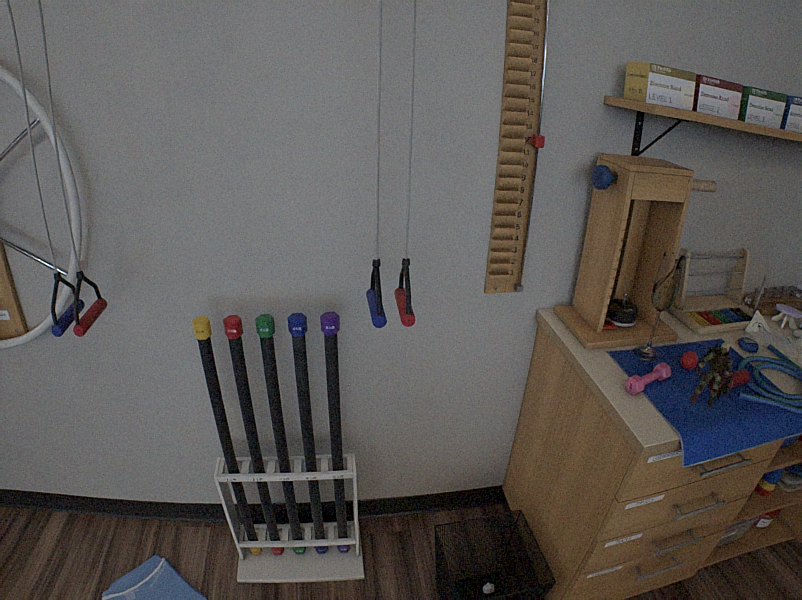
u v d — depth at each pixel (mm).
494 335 1343
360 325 1274
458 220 1177
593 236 1156
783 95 961
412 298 1258
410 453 1508
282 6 907
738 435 828
